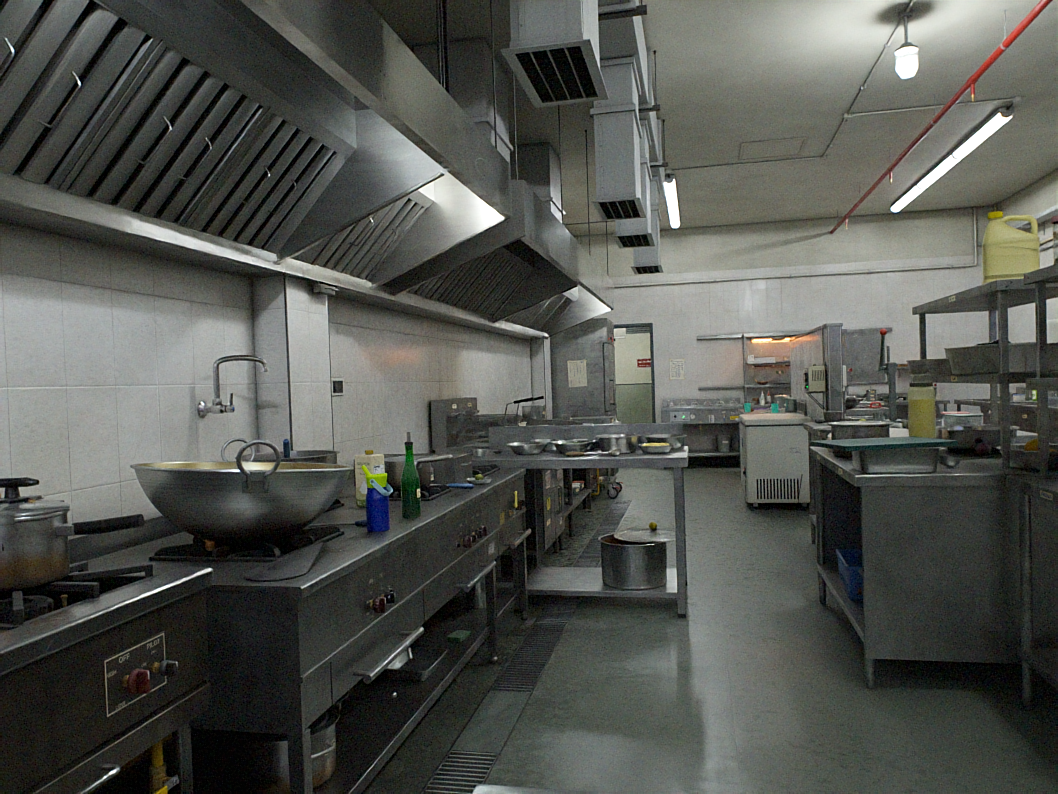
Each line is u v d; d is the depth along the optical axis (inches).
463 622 146.27
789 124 276.57
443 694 129.87
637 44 172.42
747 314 454.85
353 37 80.79
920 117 273.81
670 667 138.53
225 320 121.43
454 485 139.15
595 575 187.27
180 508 83.73
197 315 114.63
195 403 113.59
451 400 215.60
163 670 61.38
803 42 208.62
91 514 93.61
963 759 102.36
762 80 234.49
